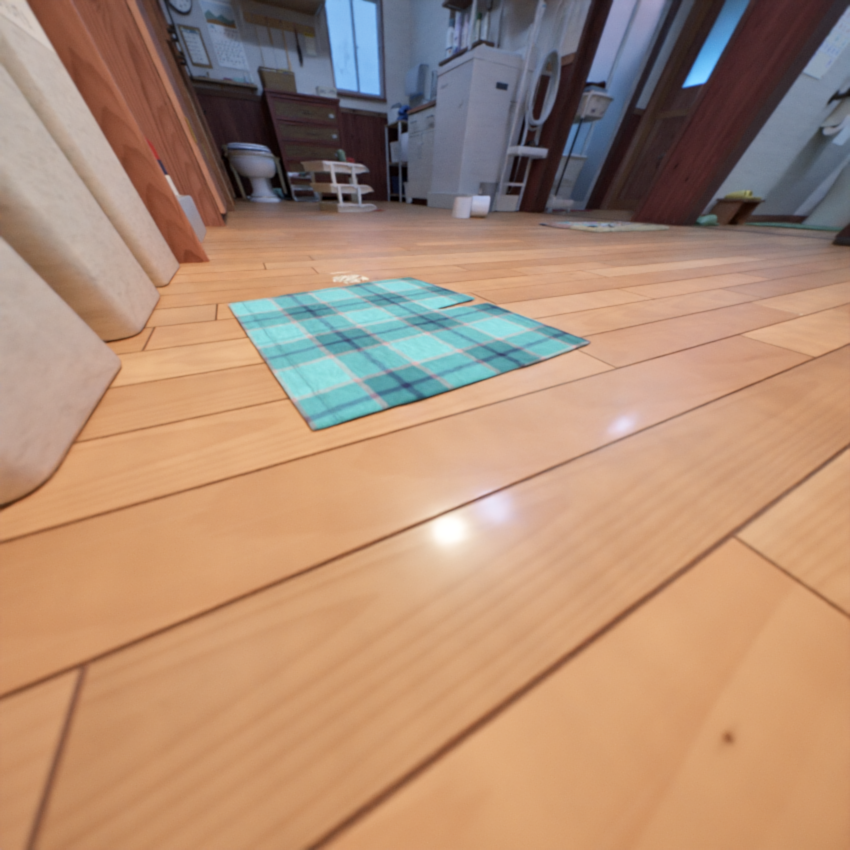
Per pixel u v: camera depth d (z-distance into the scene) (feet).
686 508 0.470
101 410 0.627
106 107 1.284
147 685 0.287
